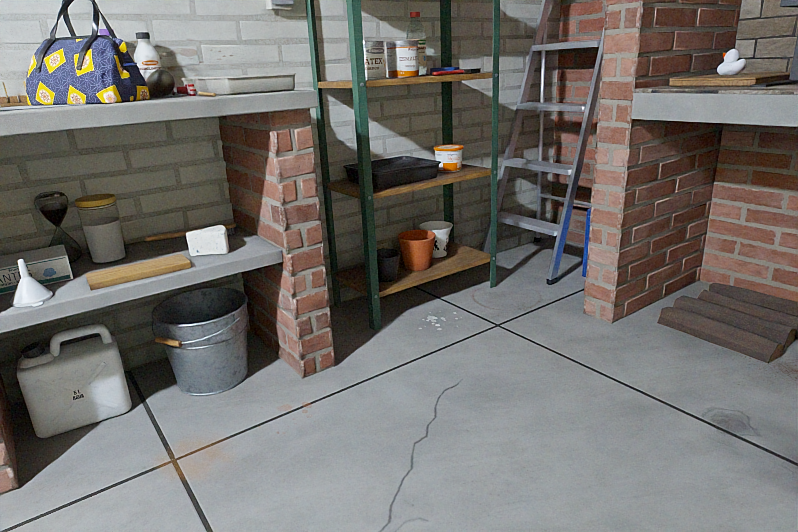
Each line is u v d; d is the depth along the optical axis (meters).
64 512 1.217
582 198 2.690
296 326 1.633
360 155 1.778
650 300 2.066
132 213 1.682
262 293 1.817
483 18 2.294
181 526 1.163
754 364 1.652
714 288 2.085
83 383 1.476
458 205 2.477
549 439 1.372
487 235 2.590
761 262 2.057
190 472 1.320
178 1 1.611
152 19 1.585
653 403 1.492
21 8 1.405
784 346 1.715
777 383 1.553
